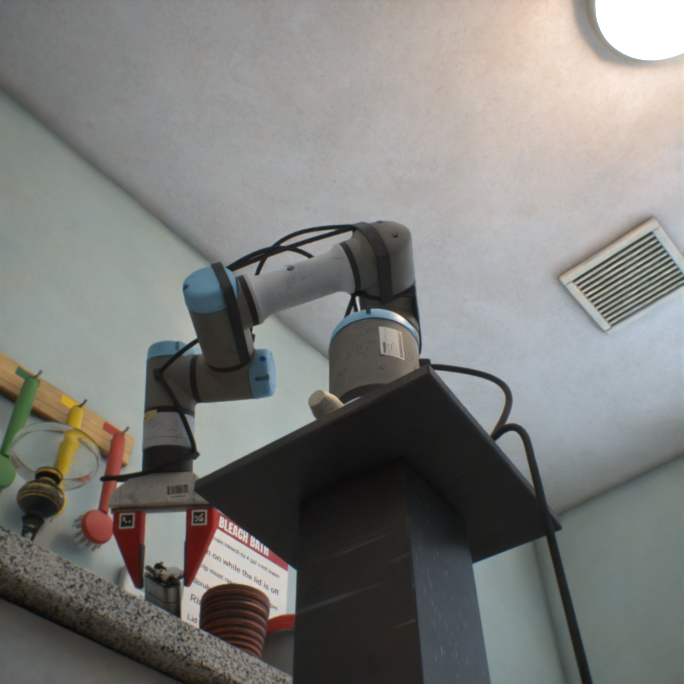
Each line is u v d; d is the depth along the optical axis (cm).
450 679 50.9
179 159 206.0
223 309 90.7
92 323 174.5
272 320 237.0
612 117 199.4
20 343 155.2
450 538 61.8
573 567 285.5
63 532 139.9
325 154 205.4
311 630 55.4
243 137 202.1
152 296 196.8
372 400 57.6
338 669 51.9
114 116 198.2
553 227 220.2
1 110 189.0
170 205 214.8
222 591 90.9
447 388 57.7
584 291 231.9
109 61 189.3
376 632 52.0
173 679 76.9
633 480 289.4
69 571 70.5
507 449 279.3
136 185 210.8
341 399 71.5
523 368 254.4
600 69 191.4
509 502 65.1
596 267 228.8
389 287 96.4
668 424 271.7
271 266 228.0
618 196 214.0
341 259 94.4
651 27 175.4
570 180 210.8
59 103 195.9
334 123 199.9
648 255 226.2
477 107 197.4
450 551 60.6
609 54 189.1
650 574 263.9
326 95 195.1
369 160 206.6
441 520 61.9
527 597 273.3
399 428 59.4
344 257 94.3
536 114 198.7
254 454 62.1
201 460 178.7
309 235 221.3
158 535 156.9
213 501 64.8
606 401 264.3
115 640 73.1
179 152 204.7
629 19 174.7
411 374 56.8
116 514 94.2
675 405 265.8
